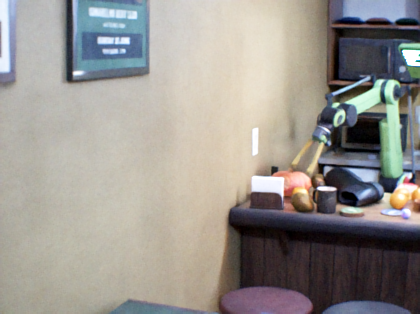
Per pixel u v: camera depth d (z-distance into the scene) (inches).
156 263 82.92
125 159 73.95
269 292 99.64
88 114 66.21
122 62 70.55
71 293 65.06
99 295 70.23
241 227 112.80
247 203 111.99
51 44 59.41
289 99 136.12
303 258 109.37
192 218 92.78
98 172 68.74
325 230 100.87
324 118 112.44
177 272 89.11
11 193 55.47
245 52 109.07
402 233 96.58
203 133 94.55
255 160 117.56
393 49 162.18
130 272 76.59
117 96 71.37
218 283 104.15
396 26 160.16
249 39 110.55
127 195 74.89
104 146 69.54
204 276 98.39
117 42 69.24
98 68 66.13
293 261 110.08
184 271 91.31
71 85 63.00
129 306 70.35
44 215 60.19
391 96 126.68
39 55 57.86
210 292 101.14
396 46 161.80
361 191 109.74
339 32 176.70
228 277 108.35
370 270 105.50
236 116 106.92
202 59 92.47
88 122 66.31
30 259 58.45
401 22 162.63
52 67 59.86
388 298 105.02
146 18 74.76
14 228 56.08
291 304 94.84
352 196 115.18
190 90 89.35
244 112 110.44
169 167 84.78
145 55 75.31
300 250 109.37
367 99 124.10
